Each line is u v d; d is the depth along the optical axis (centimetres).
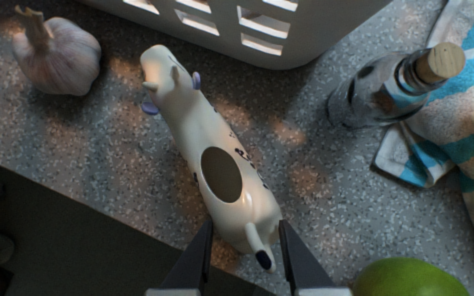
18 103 20.8
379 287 15.3
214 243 20.4
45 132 20.8
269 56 16.7
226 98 20.5
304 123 20.3
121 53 20.7
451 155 18.2
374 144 20.2
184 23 16.2
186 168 20.5
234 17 12.5
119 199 20.6
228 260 20.3
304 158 20.3
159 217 20.5
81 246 111.4
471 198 19.5
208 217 20.4
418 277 14.6
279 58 16.6
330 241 20.2
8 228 112.2
